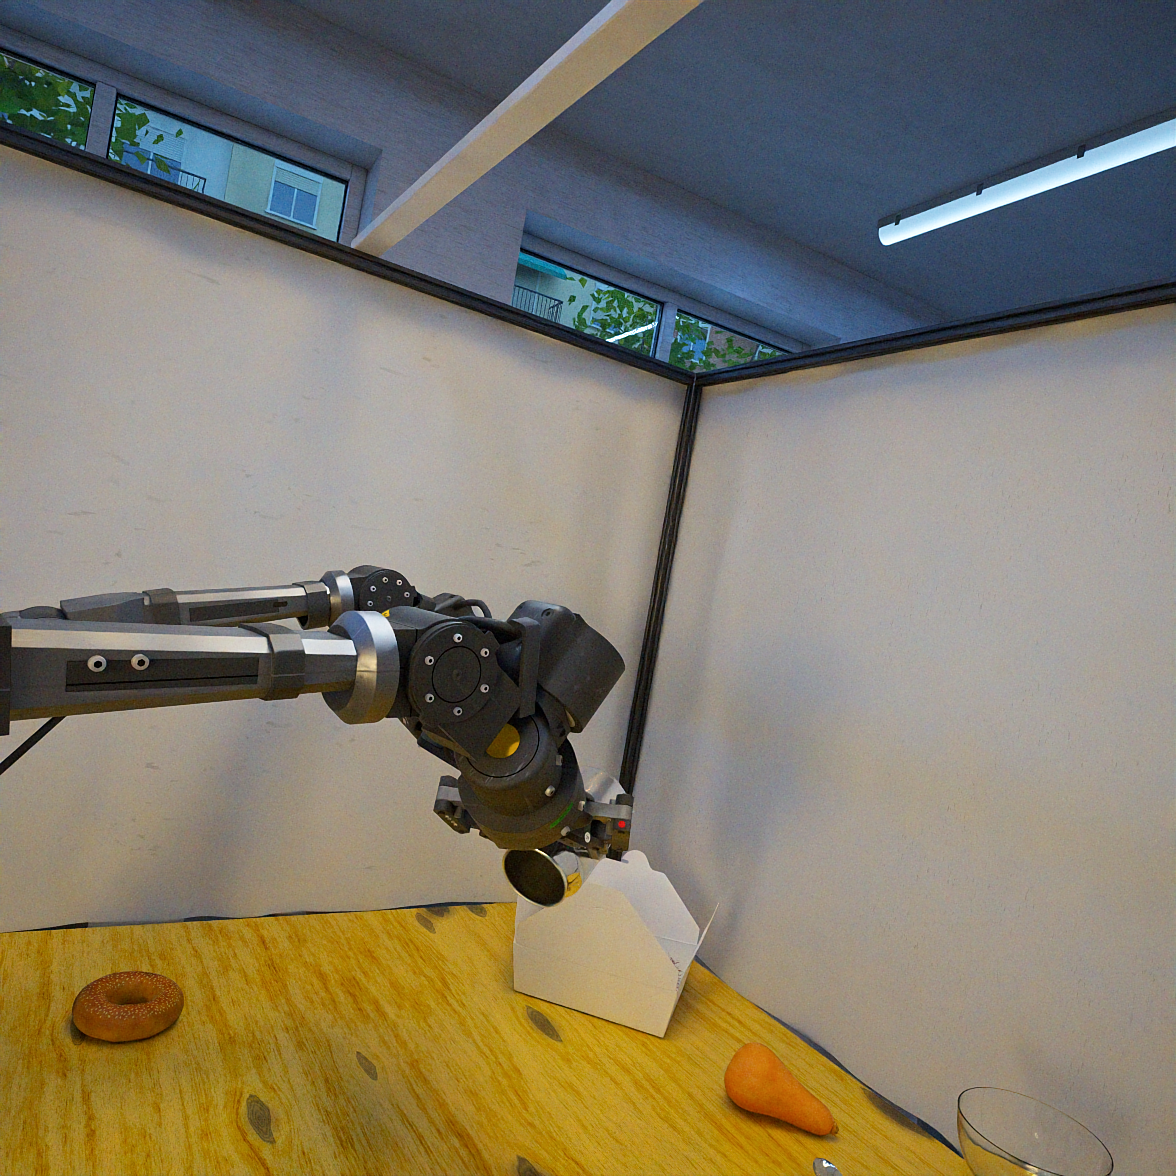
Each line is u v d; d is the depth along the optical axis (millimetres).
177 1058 832
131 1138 715
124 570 1051
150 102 2468
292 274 1117
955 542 1007
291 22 2460
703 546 1408
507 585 1331
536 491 1339
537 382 1323
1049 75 2216
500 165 2802
